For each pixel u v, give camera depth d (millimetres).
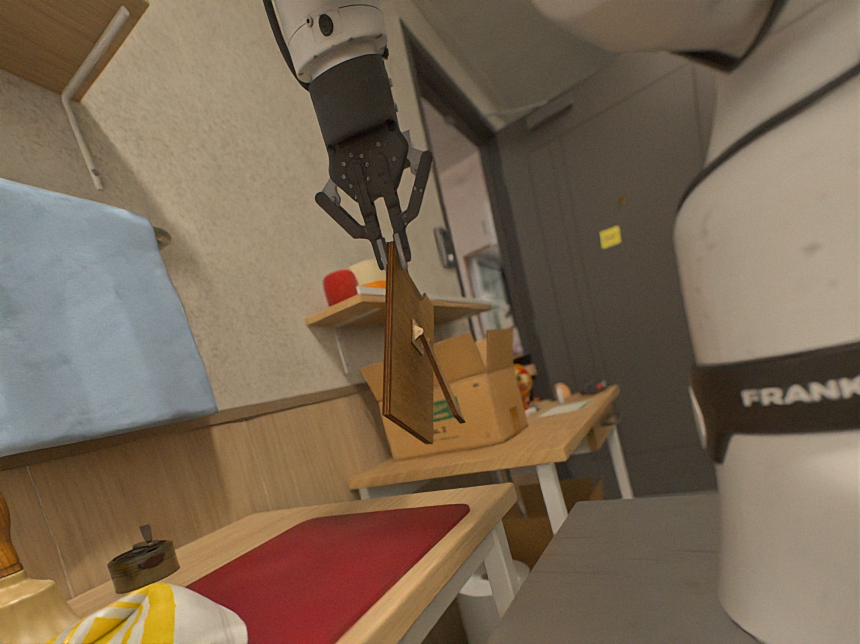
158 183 738
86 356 515
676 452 2349
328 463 935
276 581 379
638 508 443
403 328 511
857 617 203
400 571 325
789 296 201
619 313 2333
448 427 929
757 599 242
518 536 1239
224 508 719
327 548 429
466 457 843
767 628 238
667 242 2201
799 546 217
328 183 478
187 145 799
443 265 1614
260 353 840
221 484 722
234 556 514
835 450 201
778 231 199
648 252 2238
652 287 2256
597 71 2207
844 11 221
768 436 220
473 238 3687
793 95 228
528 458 743
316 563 395
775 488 222
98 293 531
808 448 208
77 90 647
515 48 2324
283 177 987
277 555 453
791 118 204
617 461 1391
